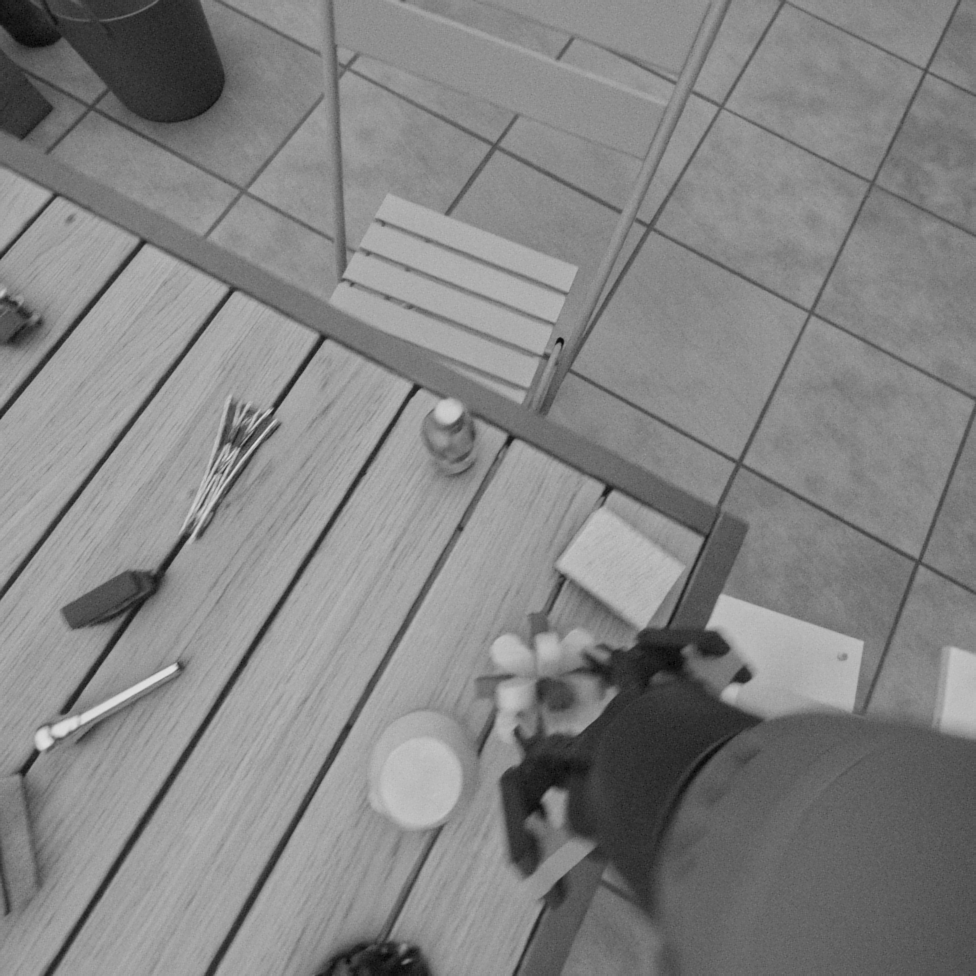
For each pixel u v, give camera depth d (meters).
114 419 0.371
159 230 0.405
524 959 0.315
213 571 0.352
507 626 0.356
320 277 1.206
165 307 0.392
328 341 0.393
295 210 1.241
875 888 0.067
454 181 1.284
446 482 0.376
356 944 0.311
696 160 1.342
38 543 0.353
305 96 1.313
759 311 1.257
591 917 0.959
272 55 1.334
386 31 0.514
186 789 0.324
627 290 1.248
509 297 0.713
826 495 1.164
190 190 1.236
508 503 0.375
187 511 0.356
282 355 0.389
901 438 1.206
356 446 0.377
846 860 0.072
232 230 1.220
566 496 0.379
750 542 1.131
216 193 1.238
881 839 0.071
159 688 0.335
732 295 1.262
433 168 1.288
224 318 0.393
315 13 1.370
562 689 0.262
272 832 0.322
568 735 0.214
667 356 1.216
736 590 1.107
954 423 1.223
